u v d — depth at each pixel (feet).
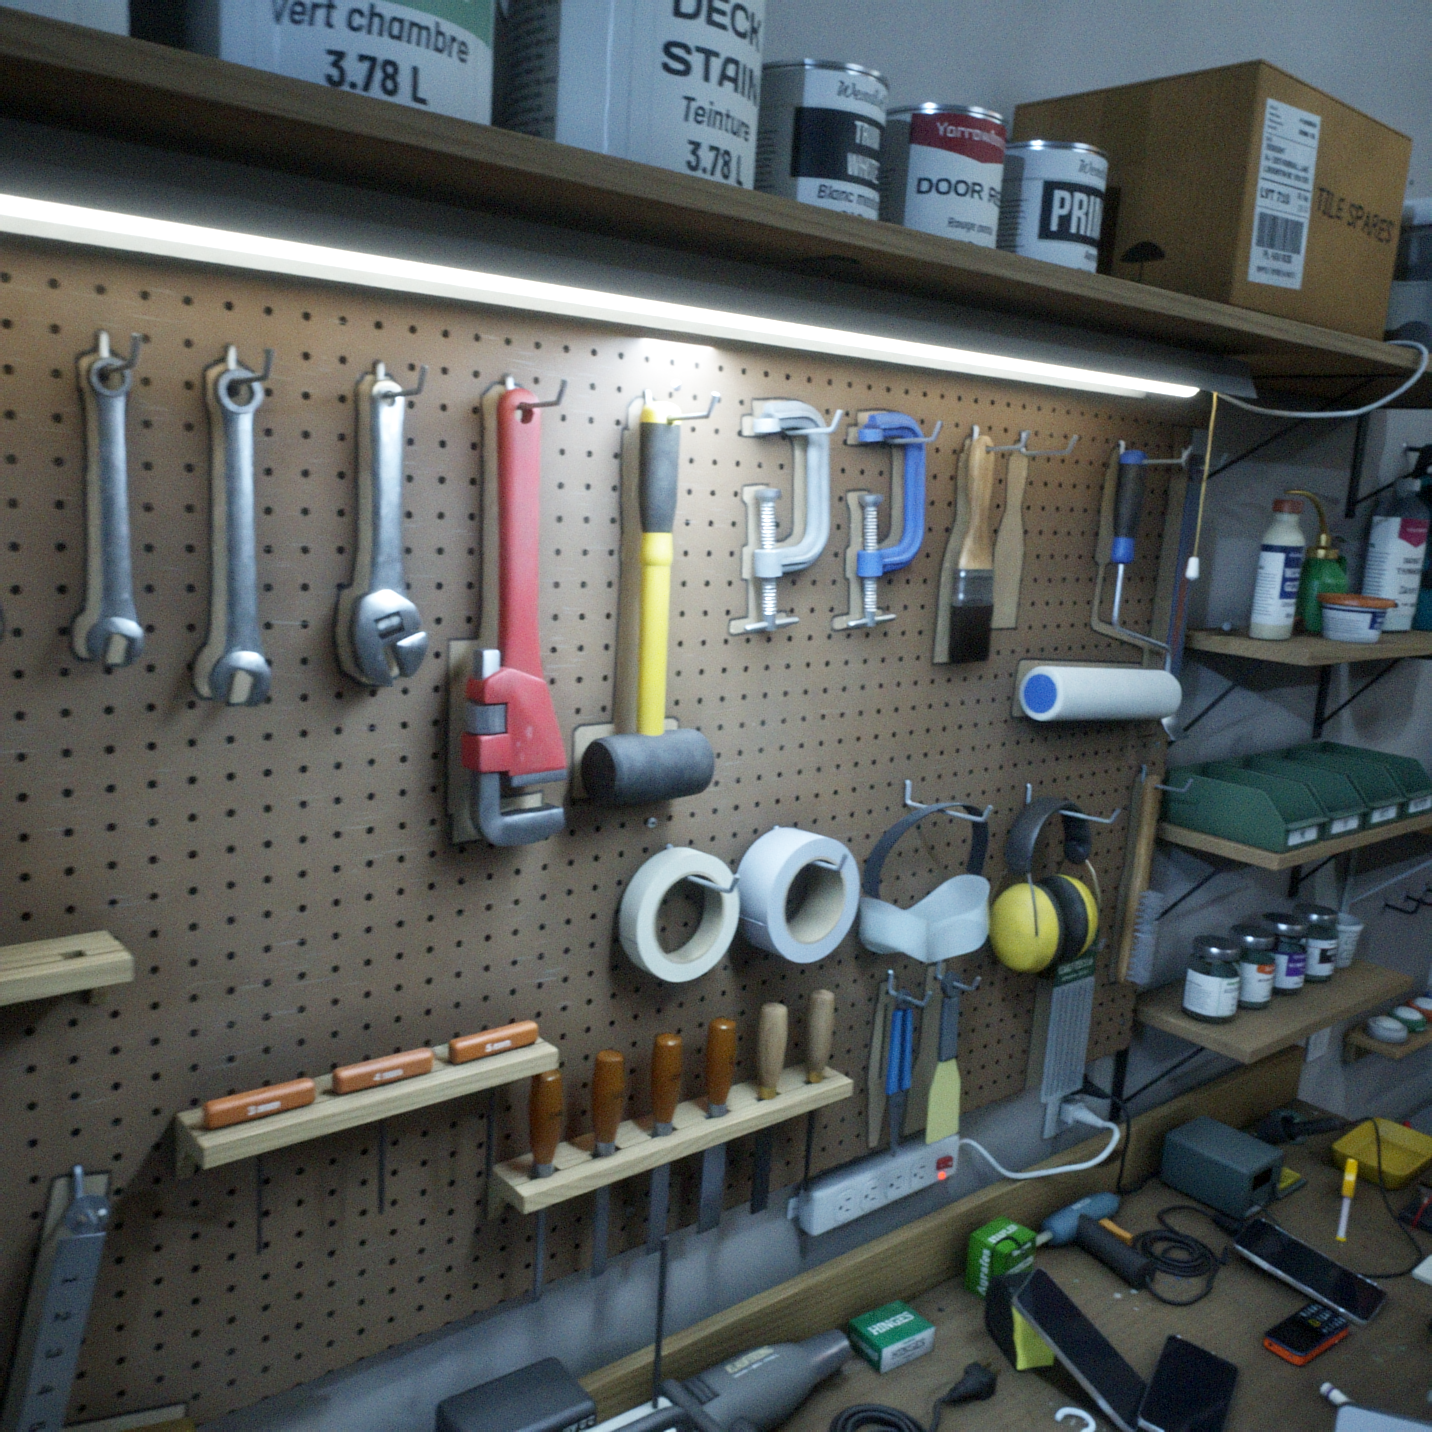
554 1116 3.484
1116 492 4.790
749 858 3.926
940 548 4.300
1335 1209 5.789
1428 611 6.294
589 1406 3.578
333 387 2.913
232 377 2.751
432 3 2.306
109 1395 3.004
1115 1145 5.728
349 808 3.121
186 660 2.816
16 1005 2.723
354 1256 3.355
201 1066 3.002
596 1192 3.694
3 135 1.991
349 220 2.333
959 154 3.370
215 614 2.836
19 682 2.616
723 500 3.681
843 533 4.004
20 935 2.703
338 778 3.089
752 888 3.869
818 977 4.297
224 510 2.809
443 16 2.329
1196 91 3.765
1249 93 3.654
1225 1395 4.504
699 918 3.910
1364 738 6.945
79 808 2.731
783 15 3.700
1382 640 5.656
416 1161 3.423
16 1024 2.729
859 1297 4.745
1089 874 5.217
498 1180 3.537
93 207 2.052
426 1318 3.535
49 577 2.616
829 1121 4.465
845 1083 4.194
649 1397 4.139
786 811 4.064
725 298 2.880
